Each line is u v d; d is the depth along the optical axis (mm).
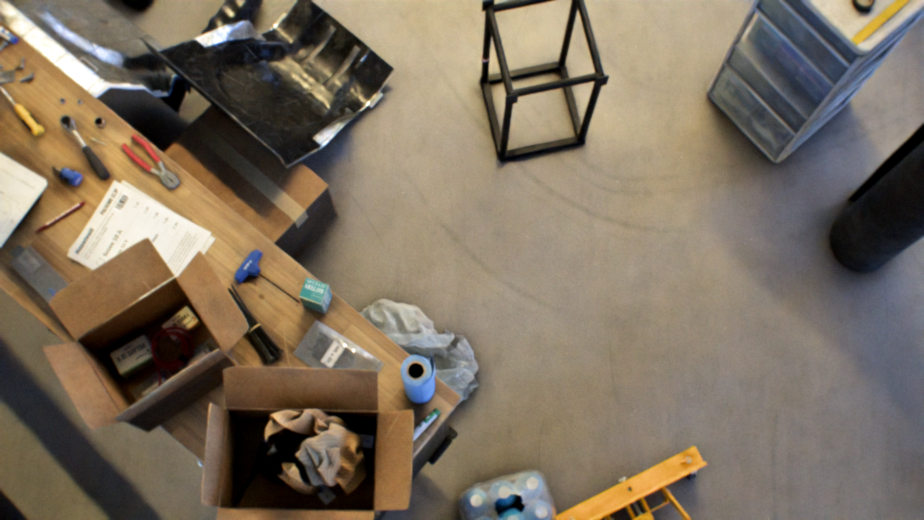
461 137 3892
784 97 3528
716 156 3884
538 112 3918
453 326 3725
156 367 2709
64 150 2849
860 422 3659
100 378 2513
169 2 4010
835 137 3906
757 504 3590
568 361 3700
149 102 3914
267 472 2641
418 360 2456
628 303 3751
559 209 3830
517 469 3610
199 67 3607
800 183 3862
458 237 3802
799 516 3582
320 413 2477
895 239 3429
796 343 3722
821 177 3868
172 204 2816
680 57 3976
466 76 3949
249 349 2726
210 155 3549
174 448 3617
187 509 3569
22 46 2920
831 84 3270
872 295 3766
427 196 3837
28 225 2799
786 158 3885
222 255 2785
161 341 2725
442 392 2705
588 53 3976
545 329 3726
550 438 3636
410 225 3811
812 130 3892
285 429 2488
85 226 2800
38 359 3684
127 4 4003
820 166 3878
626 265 3783
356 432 2675
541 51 3976
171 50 3603
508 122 3547
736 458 3626
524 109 3921
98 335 2581
